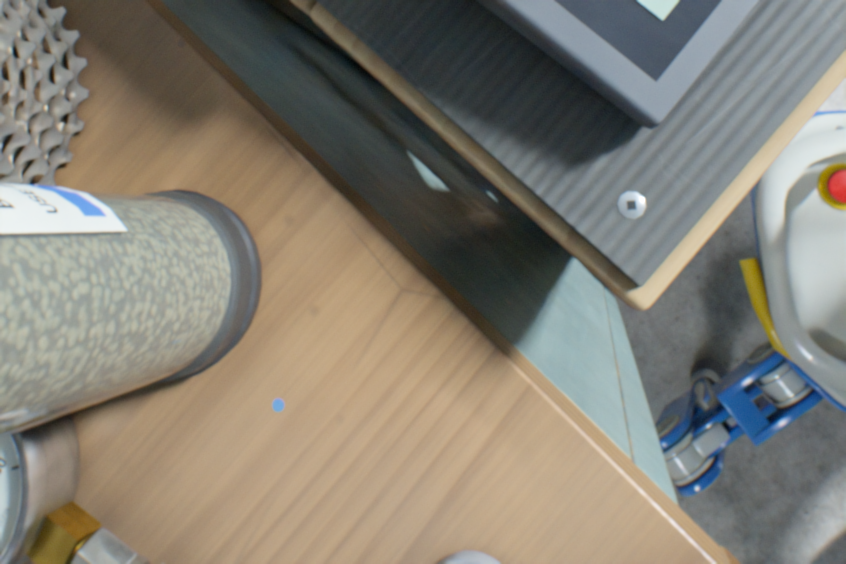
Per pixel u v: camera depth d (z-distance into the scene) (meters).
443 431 0.256
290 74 0.457
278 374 0.271
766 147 0.221
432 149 0.793
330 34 0.258
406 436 0.258
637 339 1.070
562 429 0.249
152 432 0.275
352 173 0.332
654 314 1.073
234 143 0.294
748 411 0.806
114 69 0.311
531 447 0.249
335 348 0.269
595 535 0.240
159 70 0.307
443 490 0.252
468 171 0.924
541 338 0.333
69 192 0.209
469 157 0.238
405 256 0.272
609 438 0.268
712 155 0.220
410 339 0.264
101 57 0.314
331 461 0.261
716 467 0.802
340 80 0.676
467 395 0.257
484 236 0.492
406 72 0.245
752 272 0.801
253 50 0.427
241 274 0.261
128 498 0.272
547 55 0.237
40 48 0.308
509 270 0.443
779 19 0.225
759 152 0.221
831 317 0.782
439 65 0.243
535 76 0.236
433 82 0.242
